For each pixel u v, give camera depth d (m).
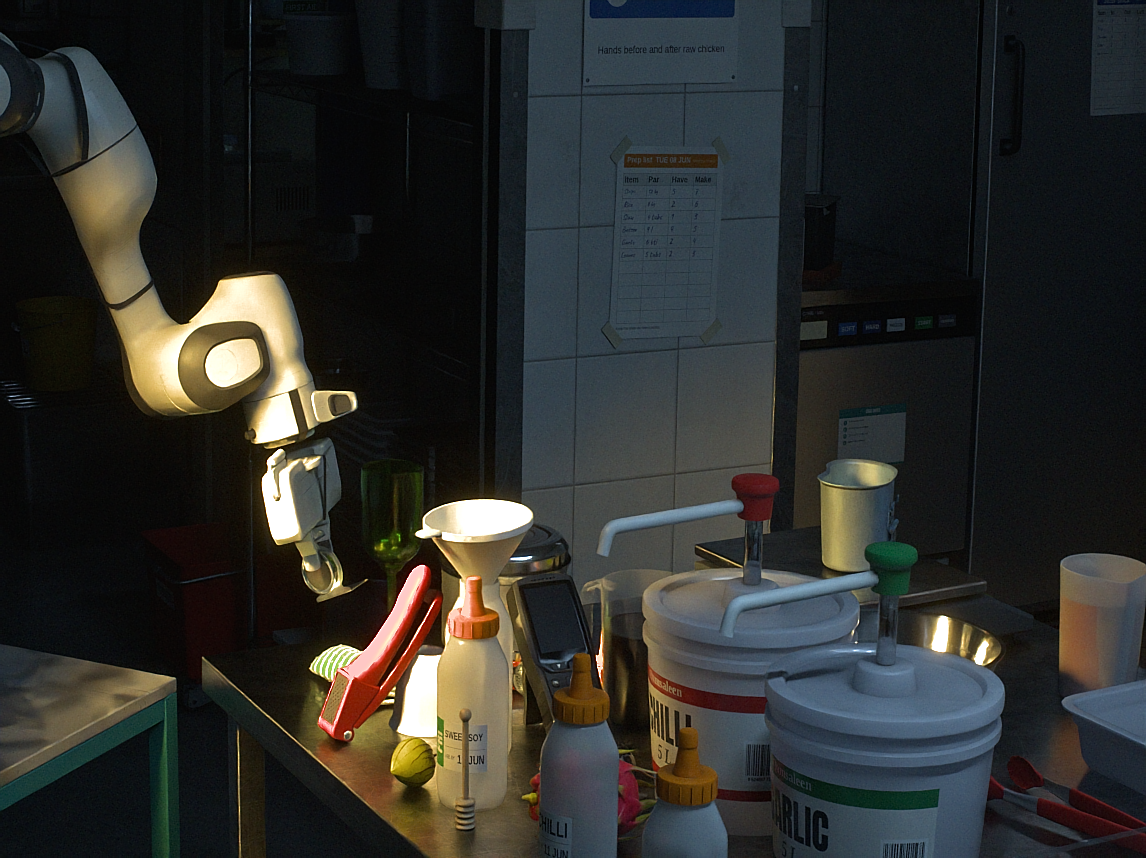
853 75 6.054
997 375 5.716
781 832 2.160
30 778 2.609
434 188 5.241
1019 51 5.512
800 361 5.439
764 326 4.235
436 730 2.604
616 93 4.012
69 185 2.651
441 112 4.315
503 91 3.911
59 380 6.931
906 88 5.857
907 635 2.770
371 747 2.569
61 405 6.816
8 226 7.105
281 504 2.747
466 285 4.955
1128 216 5.823
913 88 5.832
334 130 5.614
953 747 2.084
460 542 2.448
